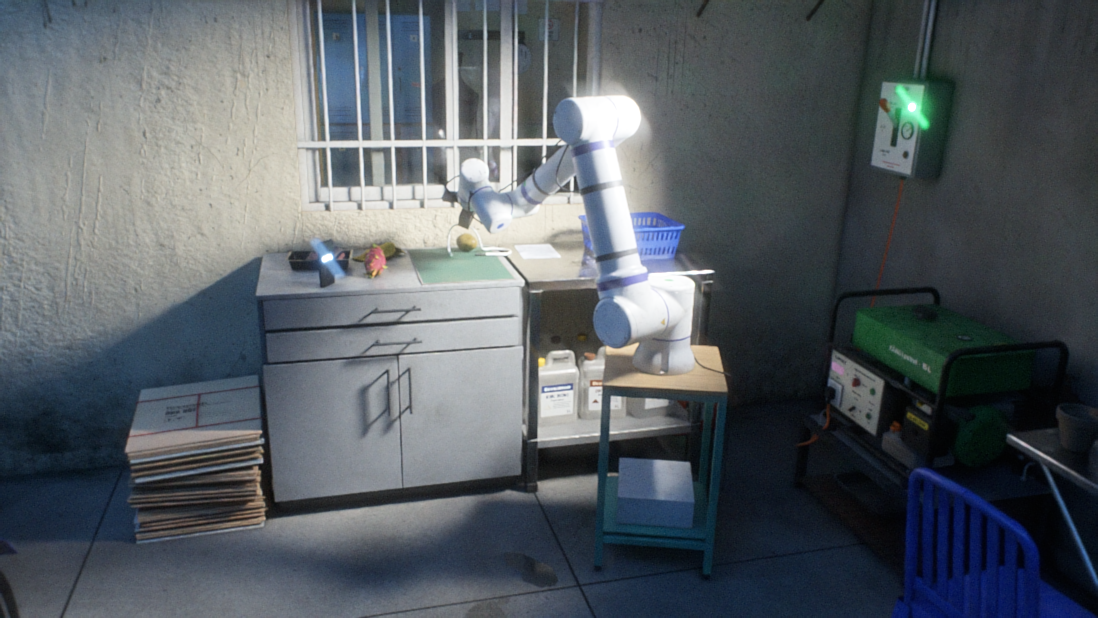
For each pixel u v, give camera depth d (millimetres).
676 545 2771
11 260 3098
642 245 3316
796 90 3693
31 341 3202
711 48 3535
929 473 1889
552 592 2720
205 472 2933
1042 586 2147
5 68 2909
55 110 2987
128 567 2795
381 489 3133
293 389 2928
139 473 2837
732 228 3820
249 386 3316
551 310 3714
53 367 3251
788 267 3958
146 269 3229
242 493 2955
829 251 3989
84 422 3345
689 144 3642
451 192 3154
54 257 3133
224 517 3000
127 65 3001
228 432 2940
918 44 3364
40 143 3006
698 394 2600
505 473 3247
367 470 3095
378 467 3102
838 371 3139
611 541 2790
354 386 2982
